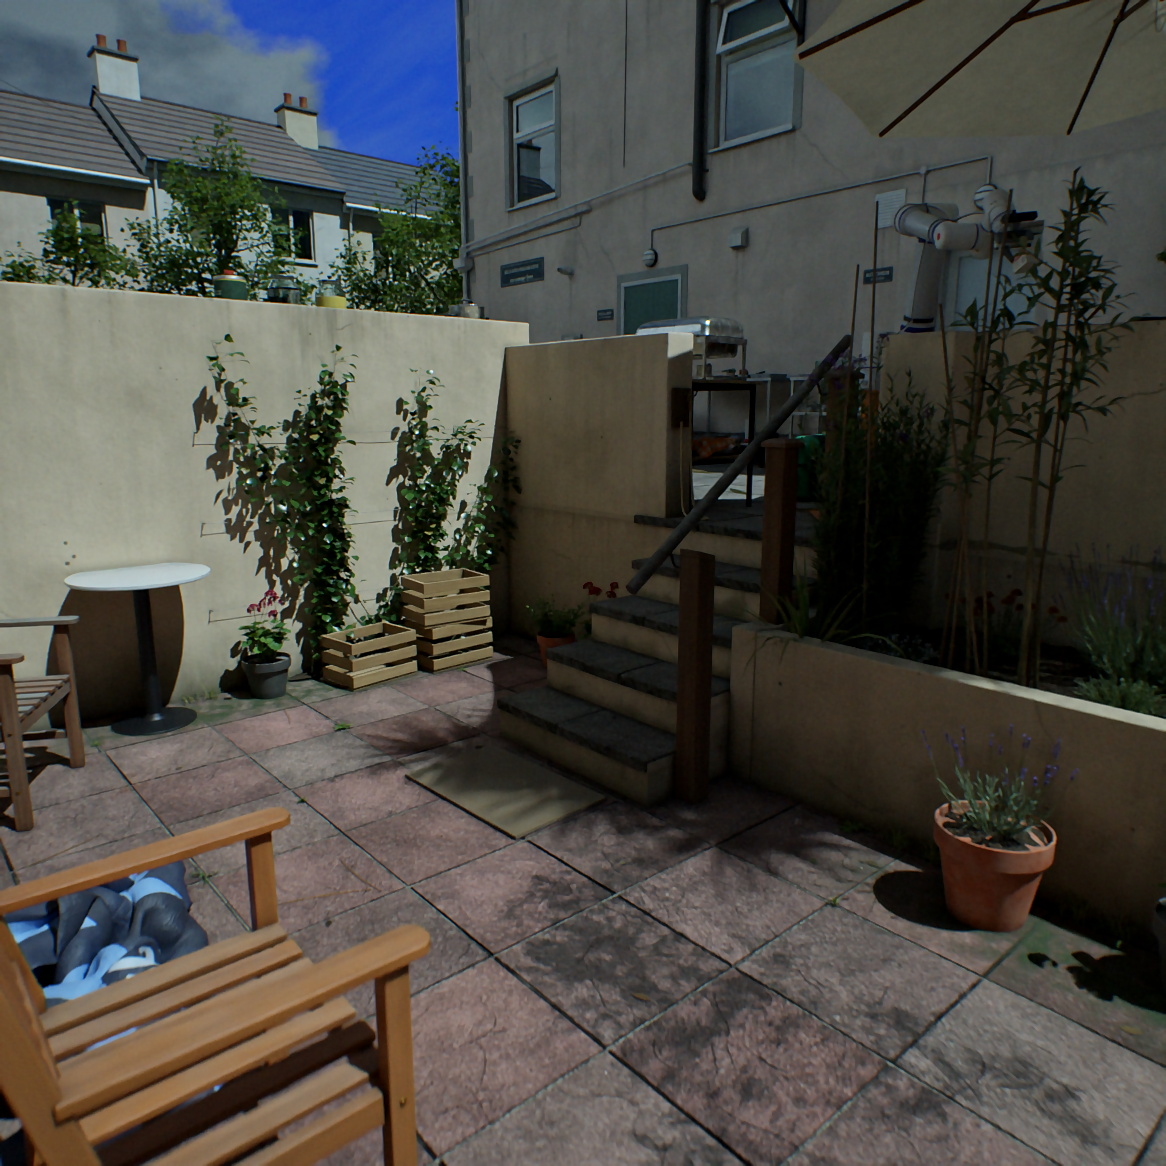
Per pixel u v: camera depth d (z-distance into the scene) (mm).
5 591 3822
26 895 1489
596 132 10518
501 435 5447
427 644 4846
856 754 3045
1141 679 2795
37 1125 1032
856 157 8025
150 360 4066
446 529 5284
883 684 2928
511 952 2363
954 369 3416
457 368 5162
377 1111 1372
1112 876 2454
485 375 5300
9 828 3063
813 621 3567
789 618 3472
